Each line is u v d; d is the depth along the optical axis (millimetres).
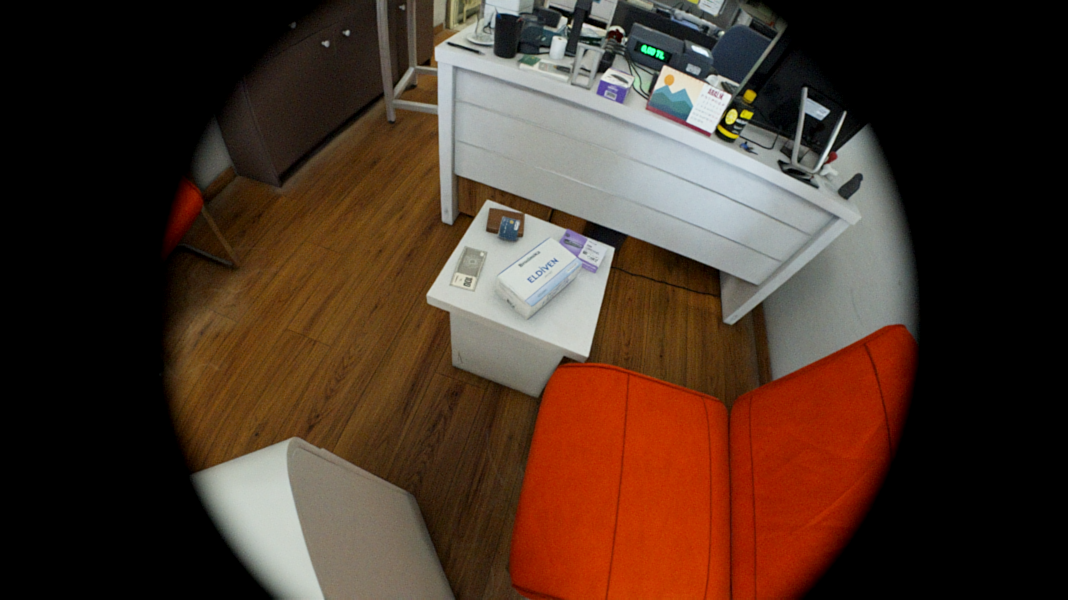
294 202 1445
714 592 559
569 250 952
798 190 970
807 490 494
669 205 1198
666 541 589
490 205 1027
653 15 1920
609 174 1167
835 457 468
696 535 606
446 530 936
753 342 1553
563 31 1216
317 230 1389
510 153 1204
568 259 884
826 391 529
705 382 1380
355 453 990
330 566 222
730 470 685
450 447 1060
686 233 1272
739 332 1567
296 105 1348
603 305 1484
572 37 1038
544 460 682
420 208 1569
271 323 1139
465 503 985
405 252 1420
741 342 1537
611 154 1107
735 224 1178
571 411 723
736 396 1375
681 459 679
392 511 545
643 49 1122
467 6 2872
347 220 1449
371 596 273
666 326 1493
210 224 981
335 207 1475
